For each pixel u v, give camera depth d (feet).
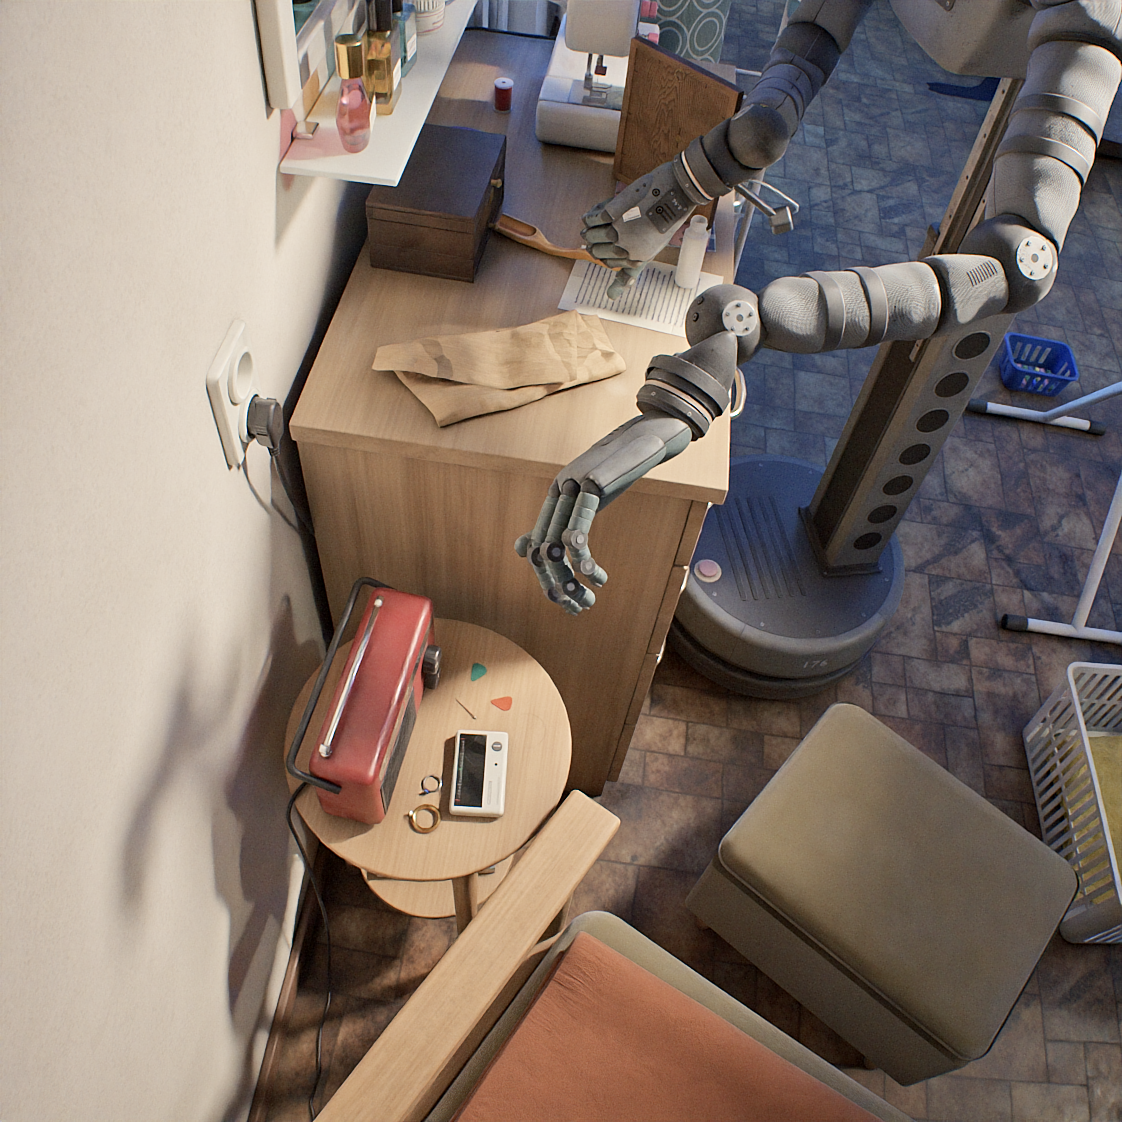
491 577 3.886
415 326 3.576
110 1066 2.584
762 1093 3.195
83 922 2.329
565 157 4.307
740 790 5.575
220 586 3.023
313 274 3.472
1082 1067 4.736
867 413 4.979
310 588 4.130
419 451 3.274
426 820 3.496
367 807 3.293
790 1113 3.160
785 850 4.116
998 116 3.604
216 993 3.535
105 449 2.136
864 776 4.338
